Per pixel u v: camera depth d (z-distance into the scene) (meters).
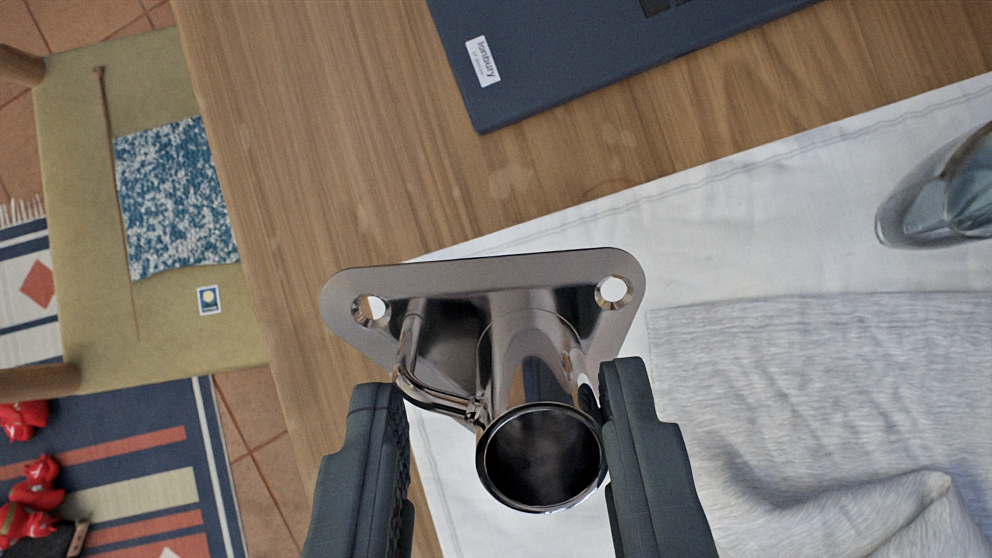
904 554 0.380
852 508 0.391
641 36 0.423
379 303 0.452
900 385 0.408
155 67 0.803
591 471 0.173
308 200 0.463
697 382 0.423
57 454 1.284
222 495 1.240
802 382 0.415
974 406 0.402
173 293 0.787
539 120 0.446
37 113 0.820
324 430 0.454
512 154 0.447
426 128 0.455
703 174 0.431
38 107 0.820
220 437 1.246
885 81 0.421
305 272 0.461
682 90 0.436
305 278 0.460
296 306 0.460
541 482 0.182
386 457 0.162
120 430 1.270
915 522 0.386
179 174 0.781
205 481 1.245
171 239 0.774
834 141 0.422
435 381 0.220
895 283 0.414
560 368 0.179
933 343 0.407
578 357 0.193
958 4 0.417
